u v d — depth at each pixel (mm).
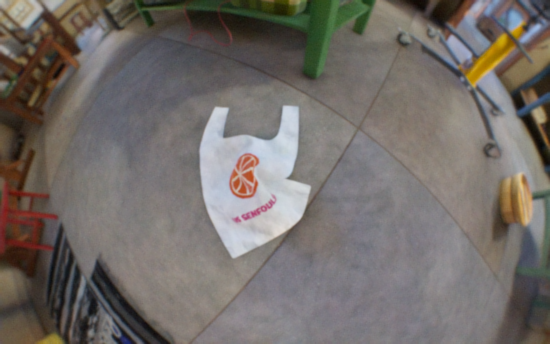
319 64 506
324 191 490
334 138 527
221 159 504
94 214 463
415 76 618
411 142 528
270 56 613
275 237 462
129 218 467
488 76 767
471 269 387
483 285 350
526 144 573
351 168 505
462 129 555
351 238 458
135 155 522
